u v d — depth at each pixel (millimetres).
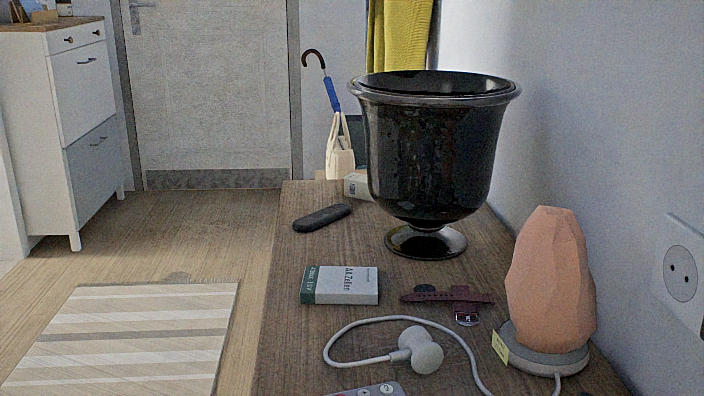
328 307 744
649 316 583
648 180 580
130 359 1932
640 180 595
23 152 2524
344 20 3206
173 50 3174
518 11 943
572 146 752
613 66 645
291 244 919
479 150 791
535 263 594
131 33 3129
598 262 688
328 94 3253
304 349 660
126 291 2348
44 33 2367
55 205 2614
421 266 851
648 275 584
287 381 608
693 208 512
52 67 2422
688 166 517
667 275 536
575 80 740
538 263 593
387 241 915
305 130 3402
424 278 817
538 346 612
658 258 550
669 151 545
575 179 745
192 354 1959
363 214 1036
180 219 3055
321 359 643
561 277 582
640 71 591
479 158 797
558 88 792
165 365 1903
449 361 641
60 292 2347
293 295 772
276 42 3196
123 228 2943
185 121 3310
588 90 705
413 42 1562
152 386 1806
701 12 496
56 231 2656
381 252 893
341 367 615
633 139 607
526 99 914
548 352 615
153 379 1837
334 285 763
